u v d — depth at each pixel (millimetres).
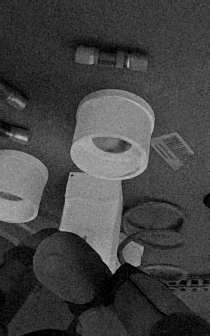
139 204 535
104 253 454
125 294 169
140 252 615
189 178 499
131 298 163
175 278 540
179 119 429
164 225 581
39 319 733
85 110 405
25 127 456
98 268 181
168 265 493
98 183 499
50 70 394
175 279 540
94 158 433
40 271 172
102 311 186
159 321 138
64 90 412
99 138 437
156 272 690
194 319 135
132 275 177
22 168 479
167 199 534
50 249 173
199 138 447
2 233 586
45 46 374
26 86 412
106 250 455
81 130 393
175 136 448
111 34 360
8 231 588
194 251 628
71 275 171
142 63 364
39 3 343
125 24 352
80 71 393
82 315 189
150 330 141
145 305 151
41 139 468
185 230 586
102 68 388
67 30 360
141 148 391
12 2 344
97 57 363
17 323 696
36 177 488
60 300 782
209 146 455
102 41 366
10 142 476
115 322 183
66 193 494
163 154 471
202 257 640
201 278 686
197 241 606
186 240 537
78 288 176
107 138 442
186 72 384
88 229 473
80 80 401
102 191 493
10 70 398
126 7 340
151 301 151
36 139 469
